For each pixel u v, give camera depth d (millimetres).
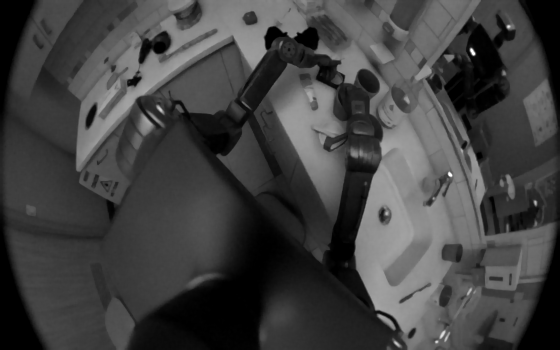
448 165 516
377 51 572
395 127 651
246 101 489
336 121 650
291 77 692
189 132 135
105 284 868
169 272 109
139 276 106
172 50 746
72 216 725
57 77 386
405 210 698
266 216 124
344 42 734
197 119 327
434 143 561
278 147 1057
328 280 111
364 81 649
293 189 1213
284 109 658
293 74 696
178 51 741
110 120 659
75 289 493
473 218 415
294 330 102
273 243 116
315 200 754
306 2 728
